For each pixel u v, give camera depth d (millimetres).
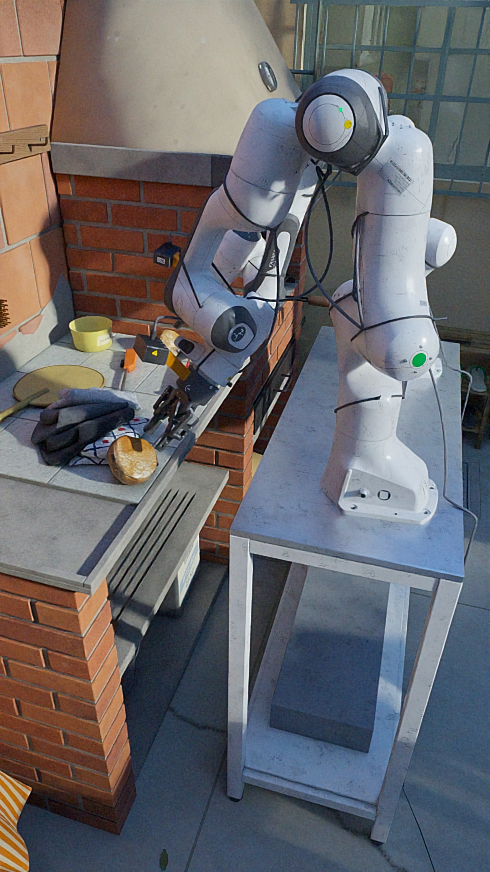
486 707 1847
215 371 1175
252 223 965
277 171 912
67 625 1114
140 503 1198
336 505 1164
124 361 1707
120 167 1591
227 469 2026
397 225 891
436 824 1570
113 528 1154
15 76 1463
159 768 1671
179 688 1876
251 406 1966
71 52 1589
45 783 1485
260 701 1679
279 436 1358
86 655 1149
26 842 1512
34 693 1274
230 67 1536
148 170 1575
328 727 1550
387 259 918
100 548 1109
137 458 1228
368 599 1860
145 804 1593
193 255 1091
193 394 1187
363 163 845
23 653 1205
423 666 1154
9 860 1168
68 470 1281
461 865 1494
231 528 1104
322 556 1081
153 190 1610
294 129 885
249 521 1120
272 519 1126
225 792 1622
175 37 1522
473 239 2774
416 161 853
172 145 1543
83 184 1658
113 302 1821
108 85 1572
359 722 1526
